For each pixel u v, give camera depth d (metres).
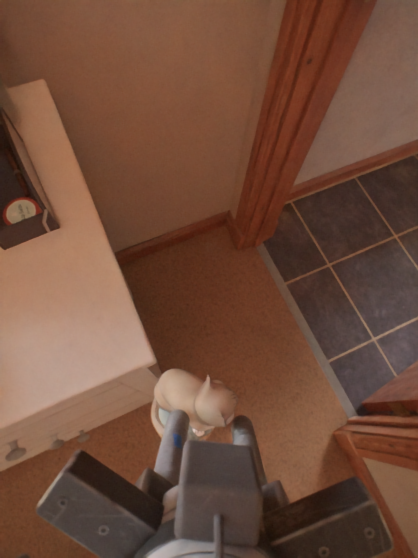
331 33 0.672
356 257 1.533
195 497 0.132
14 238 0.439
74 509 0.146
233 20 0.734
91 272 0.446
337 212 1.606
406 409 1.067
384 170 1.697
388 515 1.131
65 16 0.598
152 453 1.238
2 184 0.480
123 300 0.436
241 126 1.042
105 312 0.430
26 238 0.450
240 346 1.379
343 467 1.248
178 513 0.134
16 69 0.640
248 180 1.132
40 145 0.509
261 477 0.199
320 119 0.907
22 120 0.523
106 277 0.445
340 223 1.587
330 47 0.693
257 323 1.413
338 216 1.599
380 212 1.616
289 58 0.723
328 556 0.146
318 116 0.892
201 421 0.266
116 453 1.233
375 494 1.155
